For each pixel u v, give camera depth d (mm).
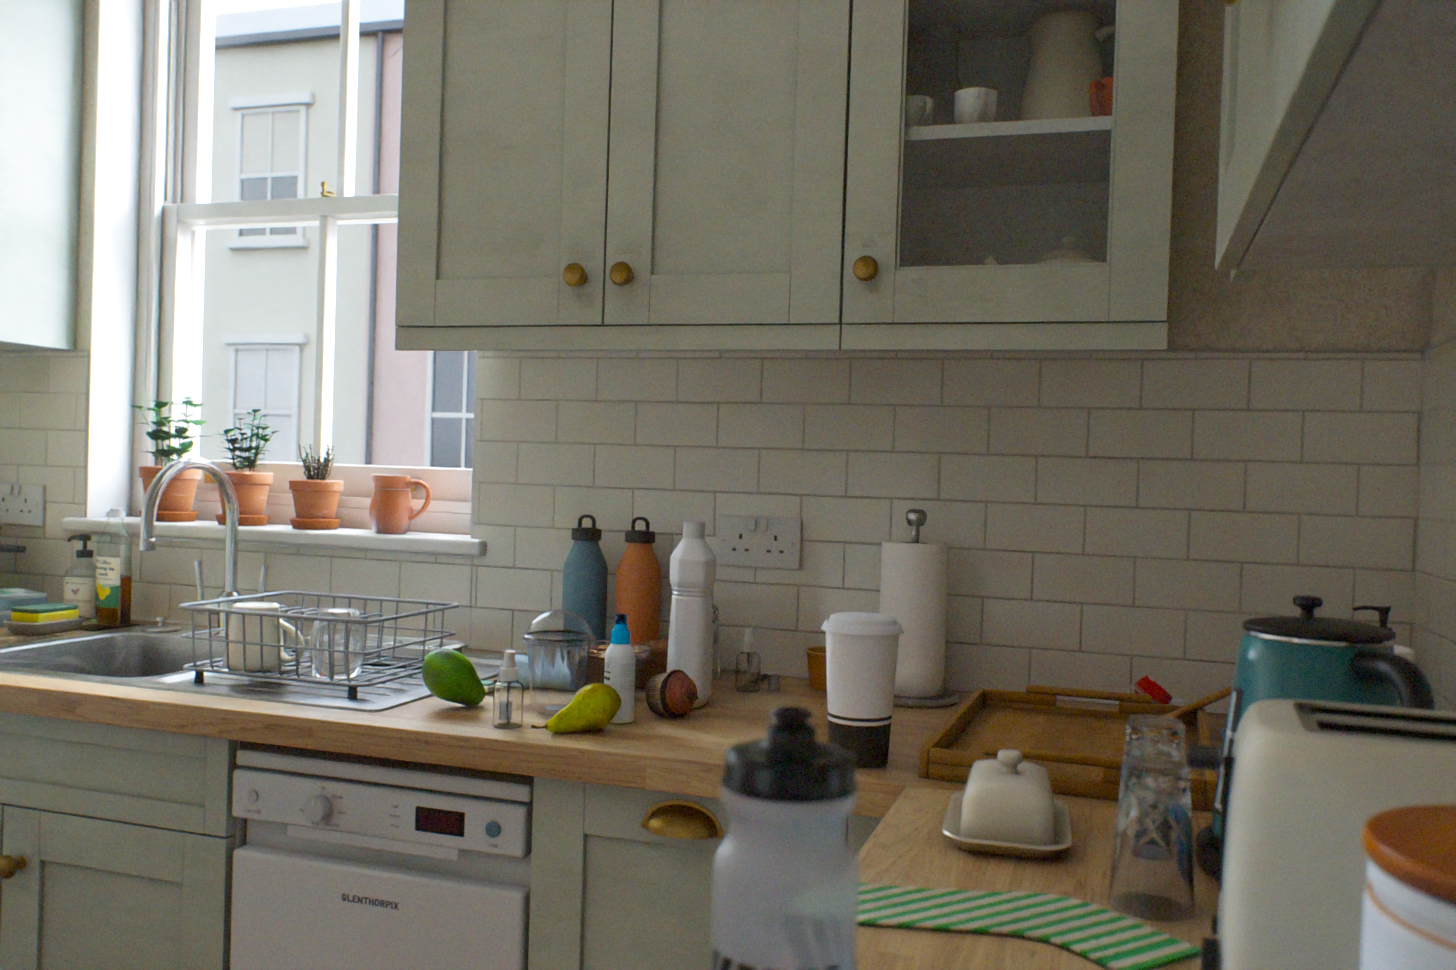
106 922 1698
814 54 1626
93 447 2441
